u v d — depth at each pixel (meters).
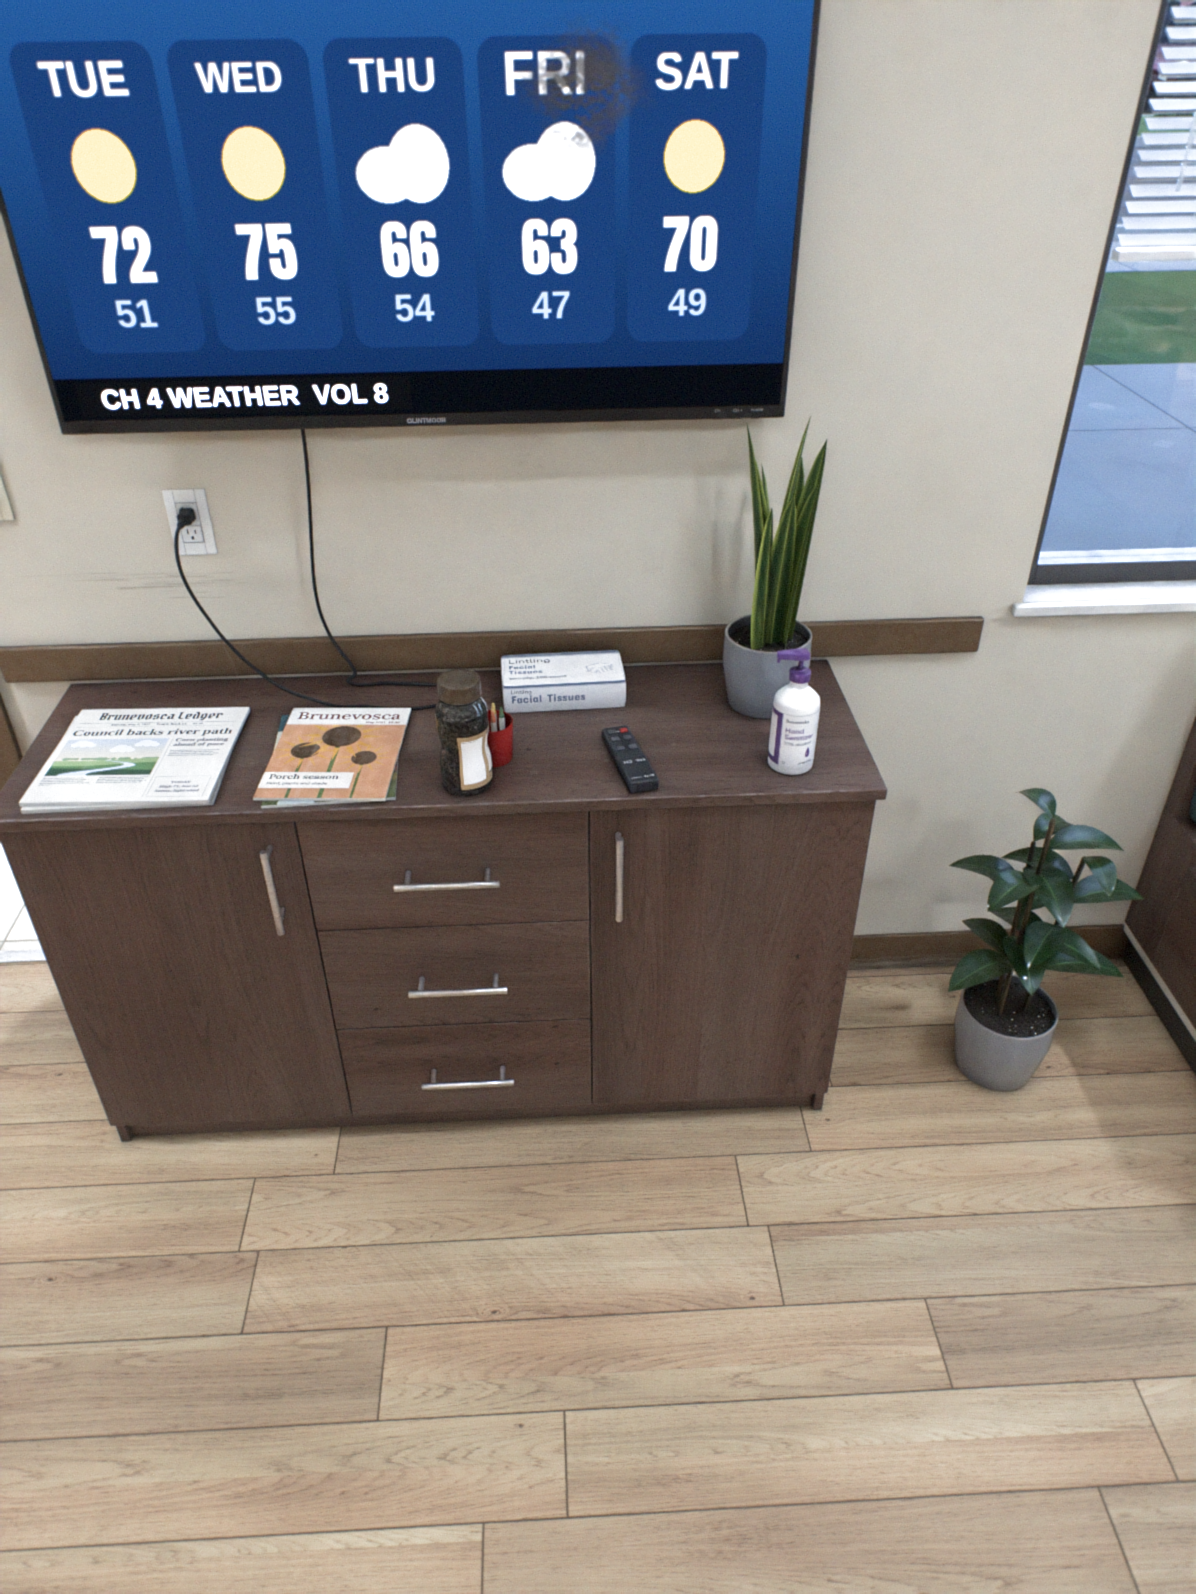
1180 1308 1.922
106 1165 2.178
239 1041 2.051
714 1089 2.190
